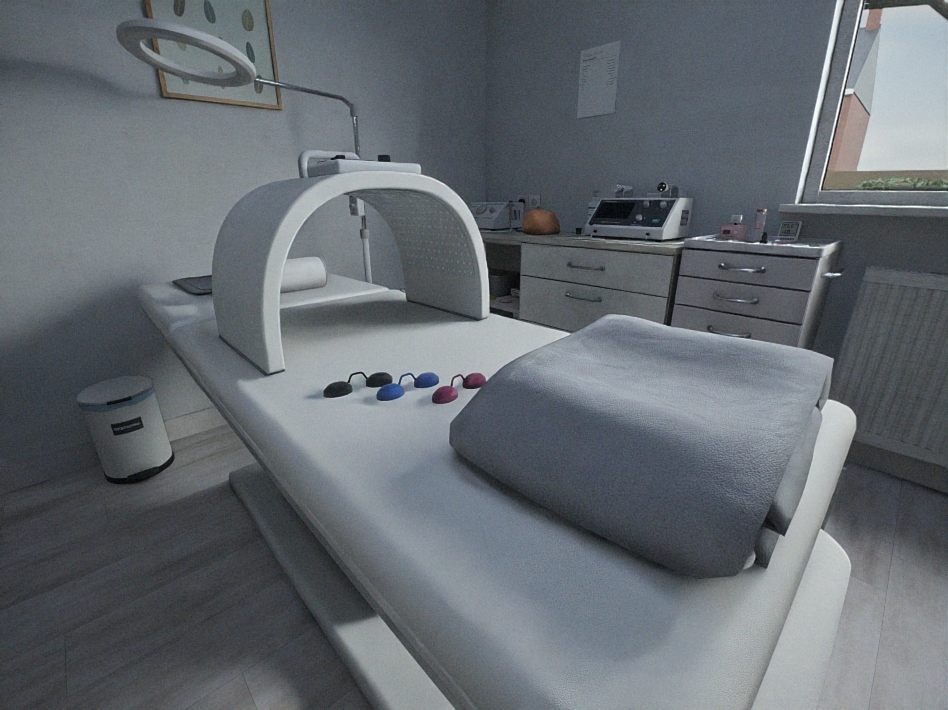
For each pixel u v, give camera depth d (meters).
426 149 2.301
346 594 0.980
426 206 0.858
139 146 1.483
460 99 2.370
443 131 2.347
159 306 1.127
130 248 1.539
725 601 0.281
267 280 0.613
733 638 0.259
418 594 0.298
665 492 0.306
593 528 0.327
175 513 1.364
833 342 1.571
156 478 1.539
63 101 1.321
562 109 2.152
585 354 0.522
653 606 0.279
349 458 0.446
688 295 1.501
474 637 0.264
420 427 0.507
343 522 0.371
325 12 1.786
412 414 0.538
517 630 0.265
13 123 1.257
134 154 1.479
